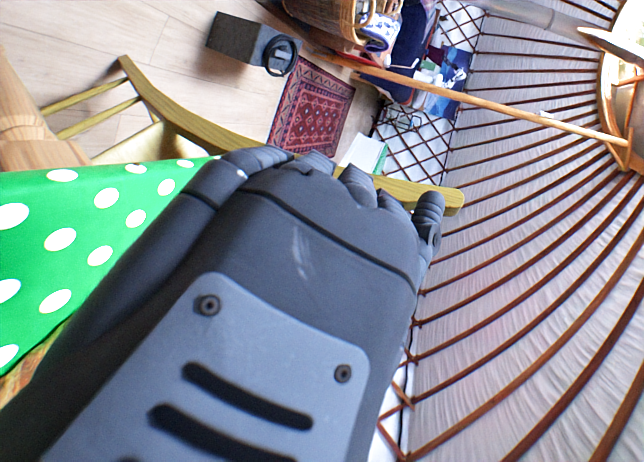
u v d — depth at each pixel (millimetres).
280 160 69
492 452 454
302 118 1725
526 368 813
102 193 82
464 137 4099
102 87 302
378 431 716
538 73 3165
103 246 76
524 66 3453
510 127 3227
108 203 85
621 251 1040
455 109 4473
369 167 3045
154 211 124
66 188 59
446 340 1419
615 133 1781
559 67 2847
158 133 306
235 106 990
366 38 1336
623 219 1209
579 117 2277
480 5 1823
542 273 1406
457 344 1321
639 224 1072
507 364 912
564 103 2585
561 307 1047
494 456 434
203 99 779
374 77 2525
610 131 1800
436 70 3984
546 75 3013
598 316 805
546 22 1753
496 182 2827
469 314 1539
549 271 1375
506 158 2955
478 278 1871
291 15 1236
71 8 250
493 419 615
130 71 374
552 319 1014
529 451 395
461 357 1175
